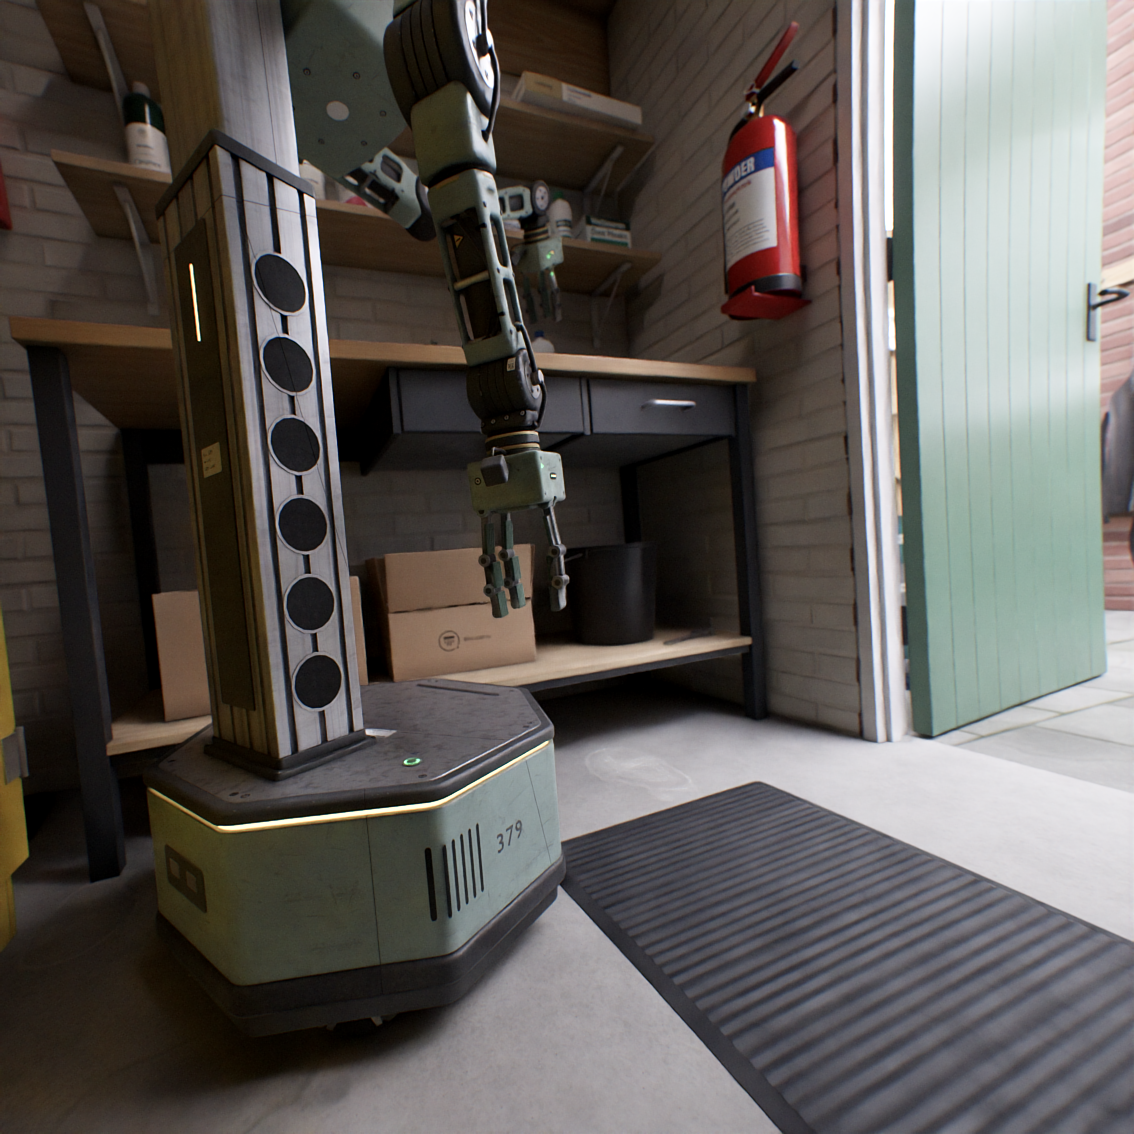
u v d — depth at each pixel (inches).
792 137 44.90
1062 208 54.34
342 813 19.72
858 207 43.82
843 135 44.04
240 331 21.20
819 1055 18.90
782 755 44.73
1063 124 53.89
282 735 21.99
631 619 54.66
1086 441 57.78
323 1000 19.56
